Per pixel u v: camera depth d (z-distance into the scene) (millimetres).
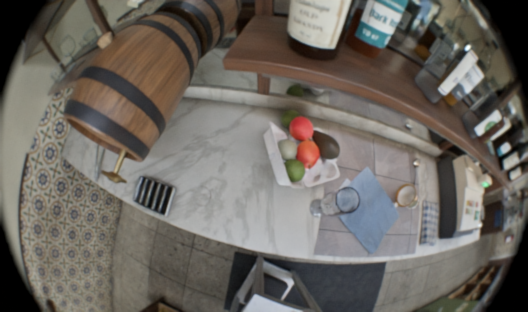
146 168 520
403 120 462
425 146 517
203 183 506
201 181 508
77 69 285
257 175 517
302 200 489
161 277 1071
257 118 593
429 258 1045
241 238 447
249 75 487
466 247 934
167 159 534
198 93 599
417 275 992
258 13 273
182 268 1126
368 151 549
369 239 413
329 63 208
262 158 538
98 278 767
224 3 261
